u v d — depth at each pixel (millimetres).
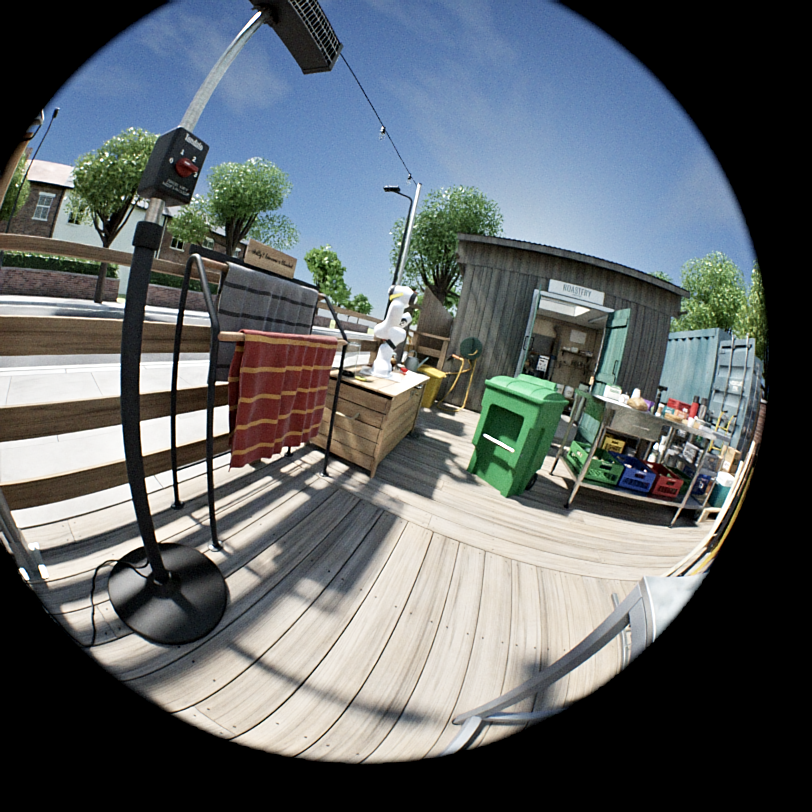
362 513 1239
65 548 406
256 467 1412
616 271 2797
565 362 5500
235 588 652
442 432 2712
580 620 539
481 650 517
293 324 1266
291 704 291
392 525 1186
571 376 5566
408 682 412
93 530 571
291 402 1090
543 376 5893
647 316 2620
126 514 741
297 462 1583
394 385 1754
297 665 435
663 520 1101
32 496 369
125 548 593
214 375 721
